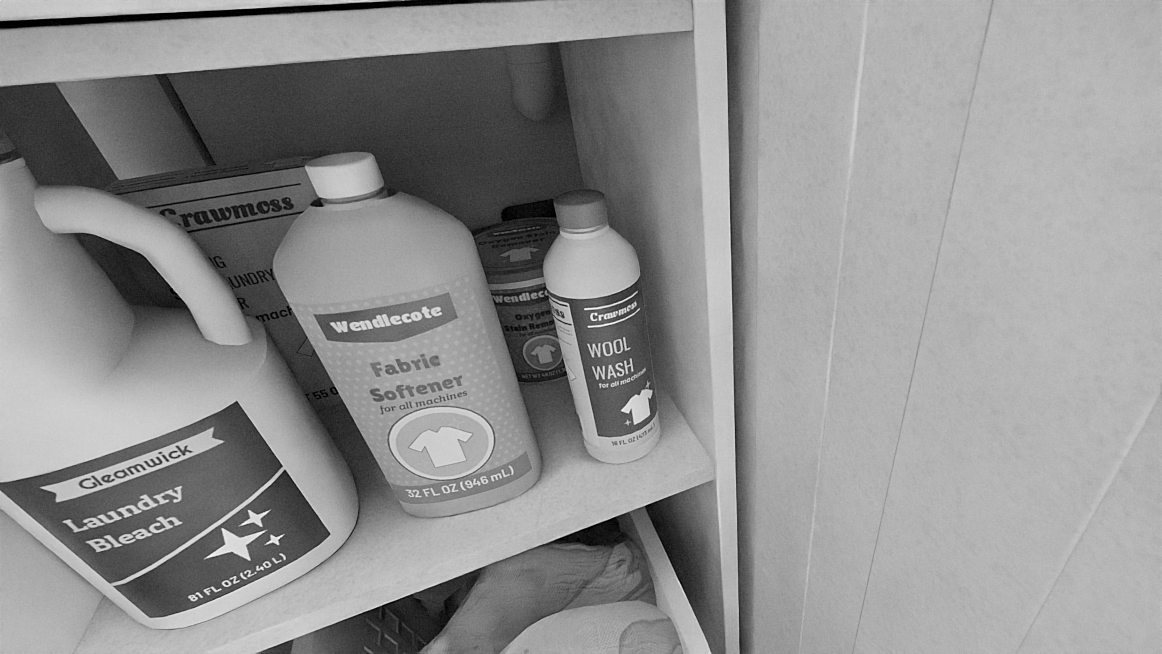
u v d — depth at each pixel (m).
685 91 0.294
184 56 0.196
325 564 0.378
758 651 0.598
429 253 0.304
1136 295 0.143
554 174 0.726
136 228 0.283
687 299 0.389
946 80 0.180
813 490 0.357
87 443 0.267
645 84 0.347
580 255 0.348
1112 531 0.170
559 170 0.726
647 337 0.408
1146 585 0.164
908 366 0.237
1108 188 0.142
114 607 0.357
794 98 0.257
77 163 0.465
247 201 0.419
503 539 0.389
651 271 0.456
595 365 0.385
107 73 0.191
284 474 0.337
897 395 0.250
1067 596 0.192
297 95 0.575
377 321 0.310
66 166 0.451
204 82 0.541
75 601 0.345
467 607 0.464
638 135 0.388
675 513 0.657
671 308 0.432
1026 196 0.164
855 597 0.346
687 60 0.281
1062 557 0.188
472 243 0.331
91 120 0.521
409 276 0.303
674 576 0.539
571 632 0.441
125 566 0.302
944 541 0.246
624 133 0.418
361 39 0.215
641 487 0.424
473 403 0.360
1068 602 0.193
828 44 0.225
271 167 0.428
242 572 0.339
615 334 0.375
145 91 0.527
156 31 0.191
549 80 0.612
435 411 0.353
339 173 0.280
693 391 0.440
